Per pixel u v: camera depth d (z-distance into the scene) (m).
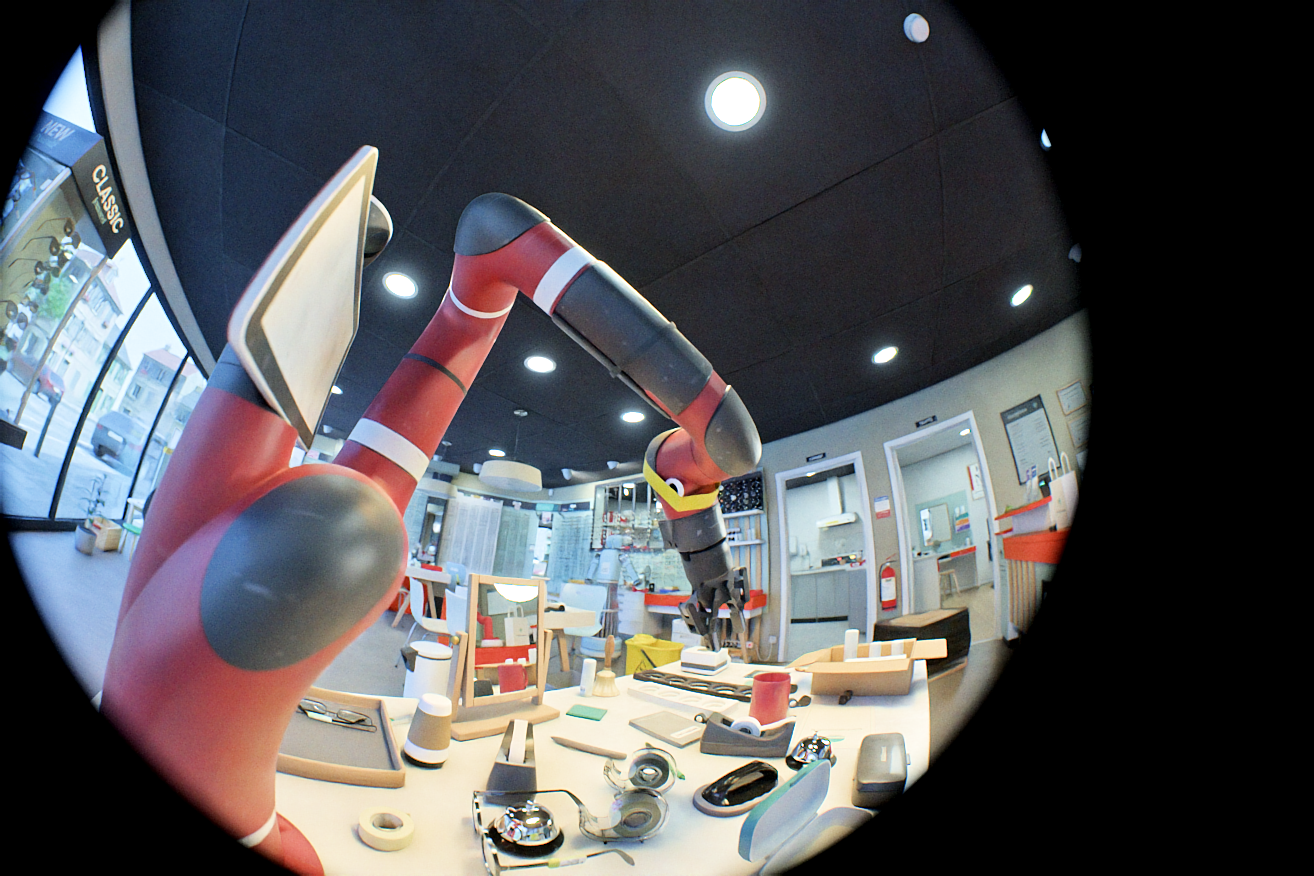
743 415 0.362
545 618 1.887
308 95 1.053
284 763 0.171
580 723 0.475
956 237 0.996
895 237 1.180
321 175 1.425
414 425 0.401
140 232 1.436
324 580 0.140
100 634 0.513
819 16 0.574
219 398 0.167
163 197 1.421
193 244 1.834
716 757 0.304
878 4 0.425
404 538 0.226
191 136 1.101
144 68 0.666
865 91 0.718
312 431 0.312
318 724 0.286
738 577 0.441
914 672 0.326
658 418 3.341
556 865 0.108
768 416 3.047
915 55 0.492
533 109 1.137
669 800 0.218
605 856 0.132
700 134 1.109
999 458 1.313
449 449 5.227
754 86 0.880
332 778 0.187
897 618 1.450
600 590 2.909
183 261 2.002
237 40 0.751
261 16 0.696
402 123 1.207
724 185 1.274
